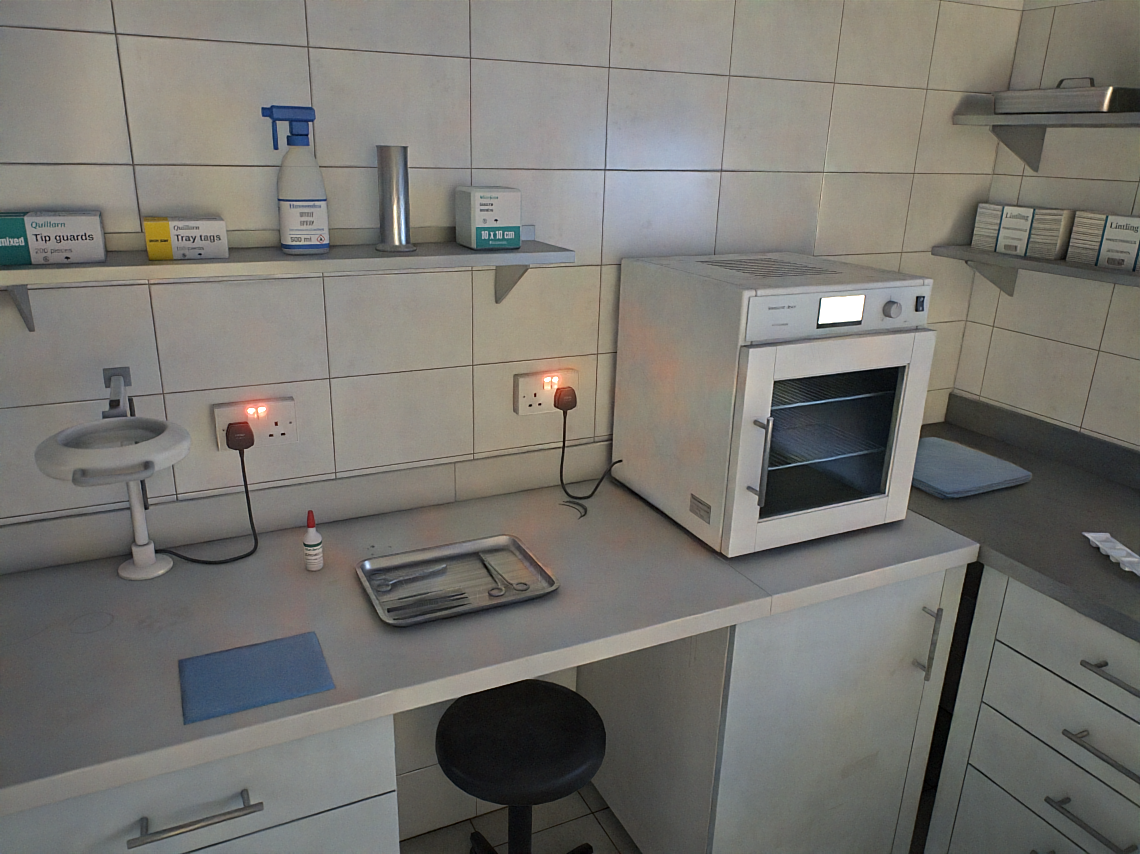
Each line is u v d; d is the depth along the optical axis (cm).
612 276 187.5
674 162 185.6
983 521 182.8
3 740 109.9
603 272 186.3
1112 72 197.7
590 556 162.8
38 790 103.7
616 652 138.1
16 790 102.6
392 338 170.1
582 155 175.8
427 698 124.7
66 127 136.1
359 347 167.7
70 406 148.6
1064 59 207.4
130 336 149.4
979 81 216.6
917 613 173.5
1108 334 205.6
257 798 119.7
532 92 167.3
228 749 113.2
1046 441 221.5
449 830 213.7
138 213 144.2
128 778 108.3
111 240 142.4
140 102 139.4
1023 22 215.7
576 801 224.2
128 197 142.8
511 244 158.2
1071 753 162.0
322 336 163.9
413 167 161.8
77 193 139.5
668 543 168.9
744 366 148.4
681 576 156.2
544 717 169.5
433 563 158.3
